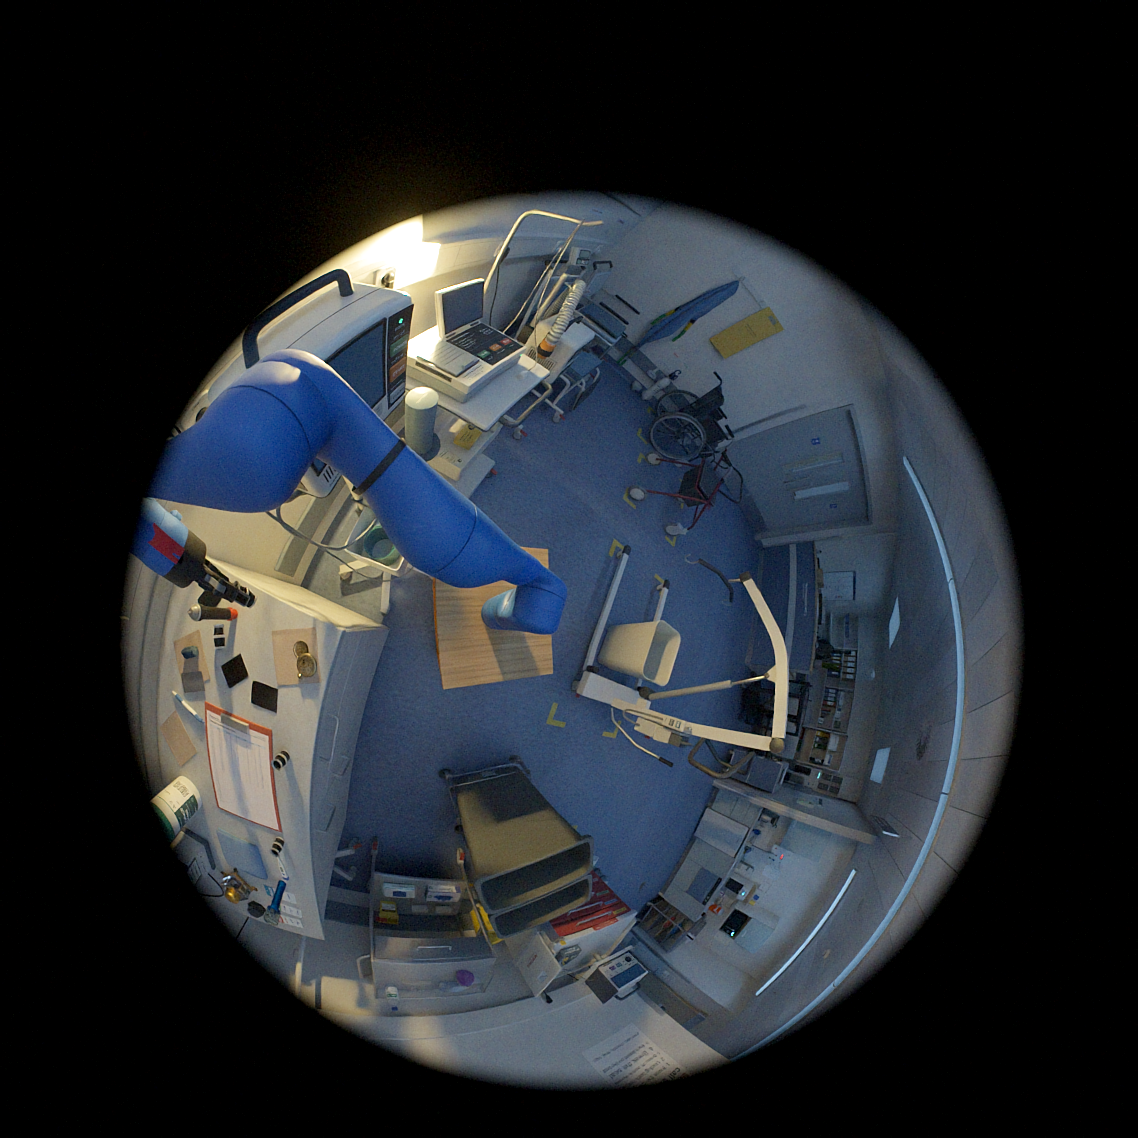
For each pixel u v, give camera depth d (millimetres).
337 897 683
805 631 2806
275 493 71
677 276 620
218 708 209
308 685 361
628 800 2229
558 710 1739
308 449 78
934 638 869
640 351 1538
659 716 1363
